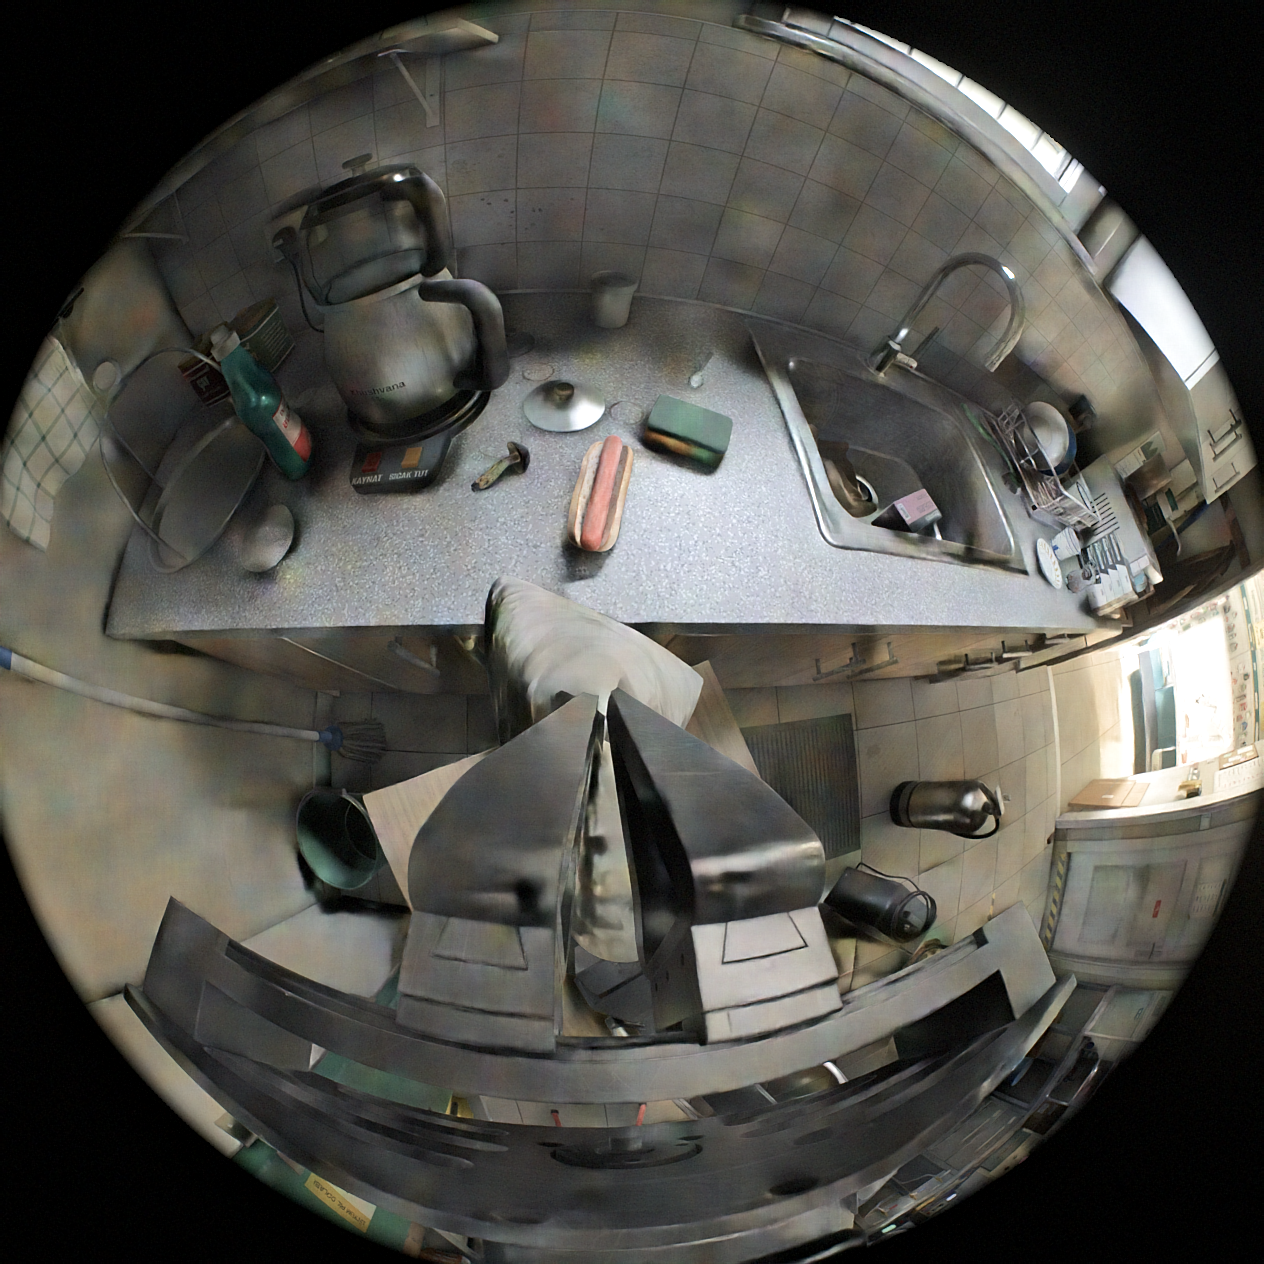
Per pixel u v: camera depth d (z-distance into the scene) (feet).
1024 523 1.758
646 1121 2.542
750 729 4.164
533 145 0.755
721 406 1.498
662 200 1.115
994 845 4.141
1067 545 1.607
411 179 0.358
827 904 3.599
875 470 2.315
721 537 1.311
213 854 1.494
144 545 0.967
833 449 2.115
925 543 1.466
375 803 1.358
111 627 0.824
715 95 0.474
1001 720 4.738
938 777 4.318
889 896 2.930
